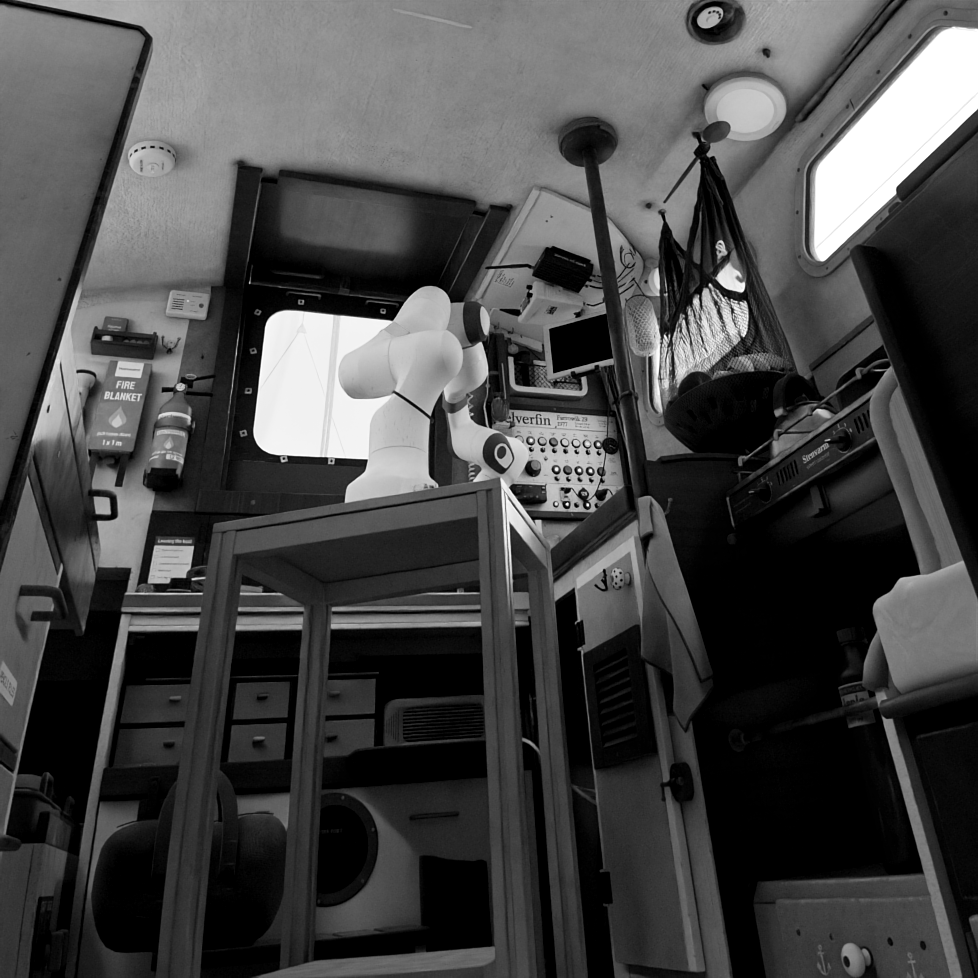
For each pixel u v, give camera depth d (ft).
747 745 4.380
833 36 5.977
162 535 6.733
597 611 5.389
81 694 7.903
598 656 5.215
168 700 5.548
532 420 8.596
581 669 6.320
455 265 8.603
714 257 6.072
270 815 4.812
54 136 2.940
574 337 8.298
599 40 6.248
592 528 5.608
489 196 7.635
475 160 7.262
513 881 3.233
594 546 5.715
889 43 5.767
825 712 3.779
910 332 1.844
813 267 6.365
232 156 6.842
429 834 5.343
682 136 6.895
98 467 6.906
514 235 7.972
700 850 4.084
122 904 4.232
